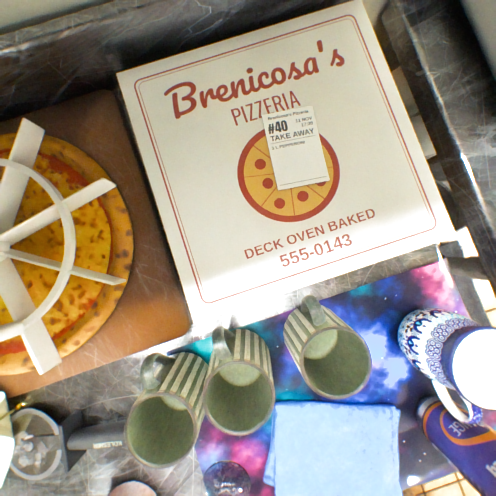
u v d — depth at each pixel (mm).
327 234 272
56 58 268
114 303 289
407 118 282
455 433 241
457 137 347
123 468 295
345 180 277
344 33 290
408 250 271
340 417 282
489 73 354
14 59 255
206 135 281
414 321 268
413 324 266
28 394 302
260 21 304
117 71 308
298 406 287
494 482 199
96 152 313
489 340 244
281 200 275
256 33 291
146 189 312
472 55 357
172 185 277
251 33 291
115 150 313
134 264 302
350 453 281
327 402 294
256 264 270
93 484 294
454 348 214
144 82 286
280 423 282
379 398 300
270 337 305
